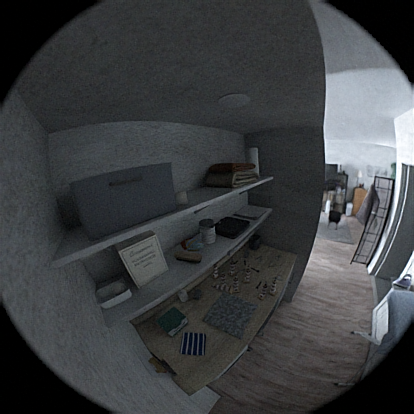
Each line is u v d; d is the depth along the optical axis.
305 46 0.110
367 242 1.275
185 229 0.902
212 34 0.126
